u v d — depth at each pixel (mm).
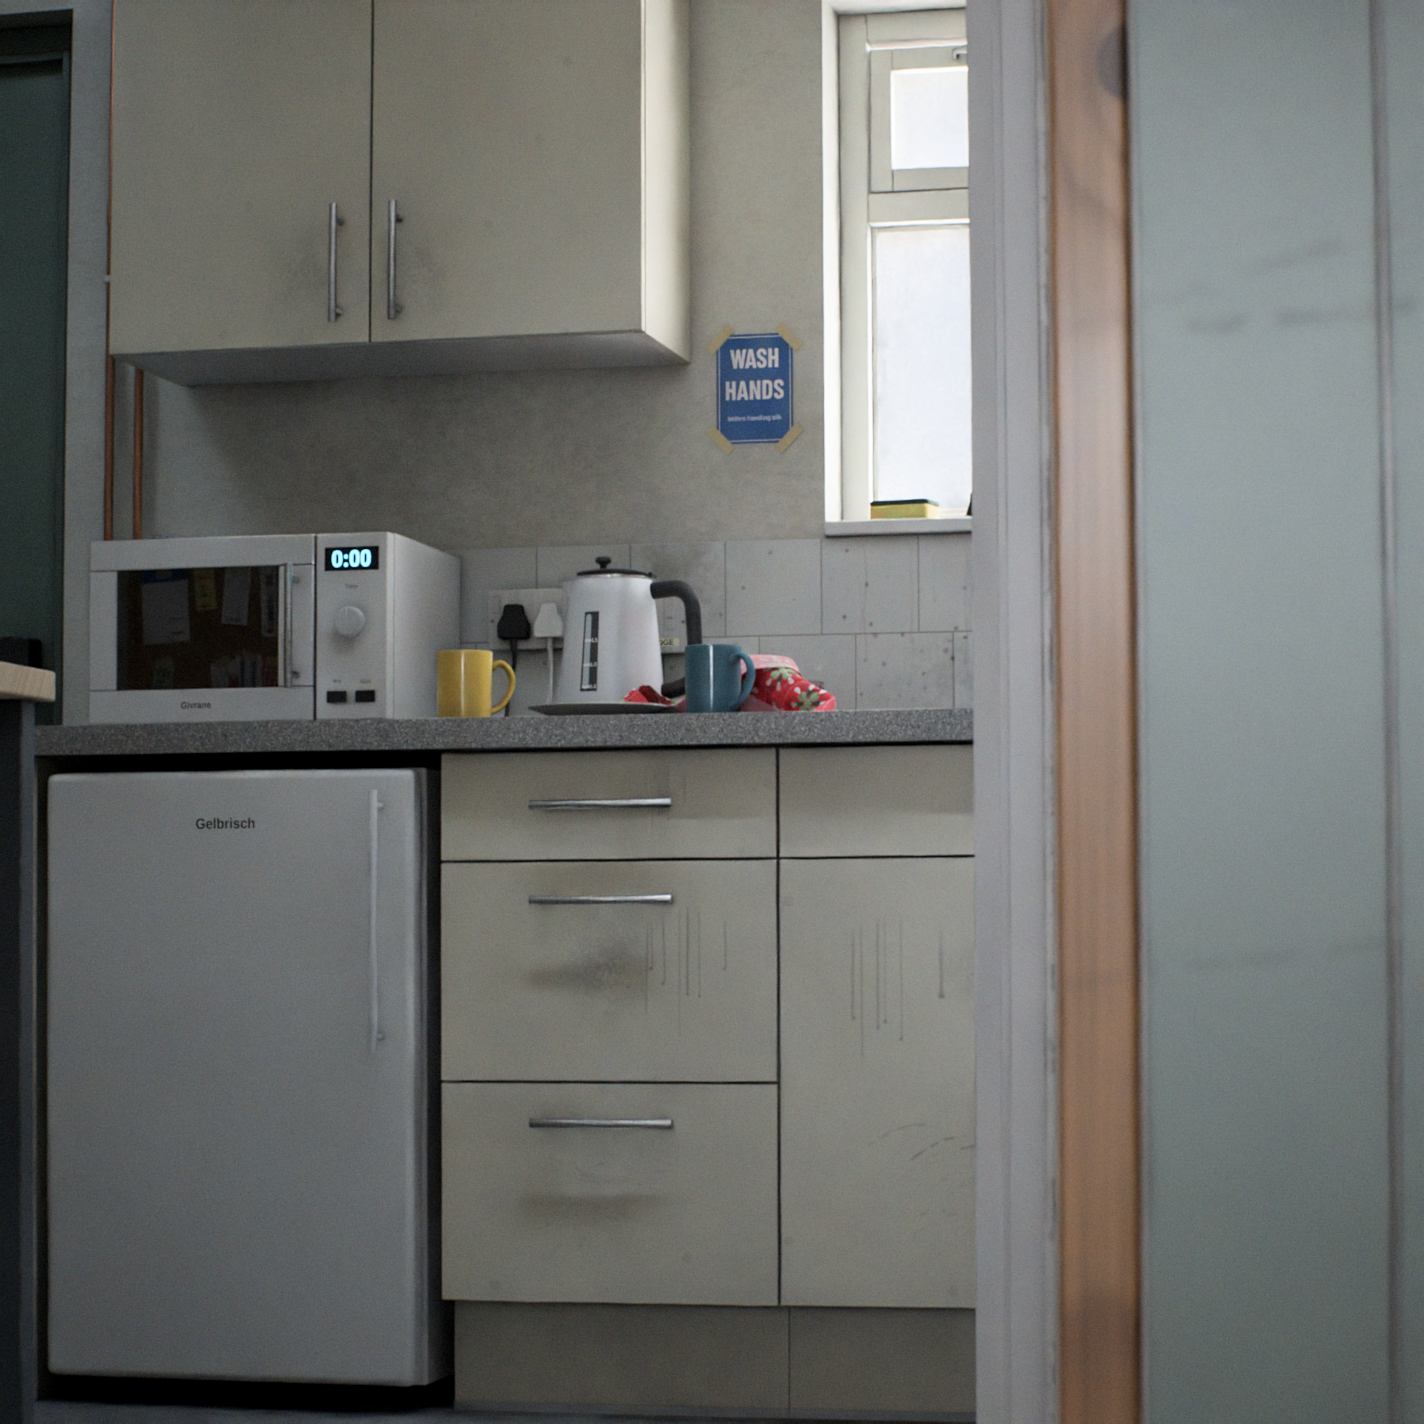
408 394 5764
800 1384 5012
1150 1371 1266
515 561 5701
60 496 5983
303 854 5106
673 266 5557
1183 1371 1264
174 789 5155
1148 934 1275
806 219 5637
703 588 5631
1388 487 1269
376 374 5746
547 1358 5093
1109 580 1289
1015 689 2792
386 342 5458
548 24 5420
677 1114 5005
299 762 5397
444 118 5448
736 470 5638
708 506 5645
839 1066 4959
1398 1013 1255
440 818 5204
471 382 5742
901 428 5748
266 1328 5079
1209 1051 1268
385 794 5085
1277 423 1275
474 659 5159
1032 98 2815
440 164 5445
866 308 5741
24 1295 3523
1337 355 1272
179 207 5535
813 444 5614
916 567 5559
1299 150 1279
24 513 6028
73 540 5877
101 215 5899
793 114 5651
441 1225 5172
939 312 5745
